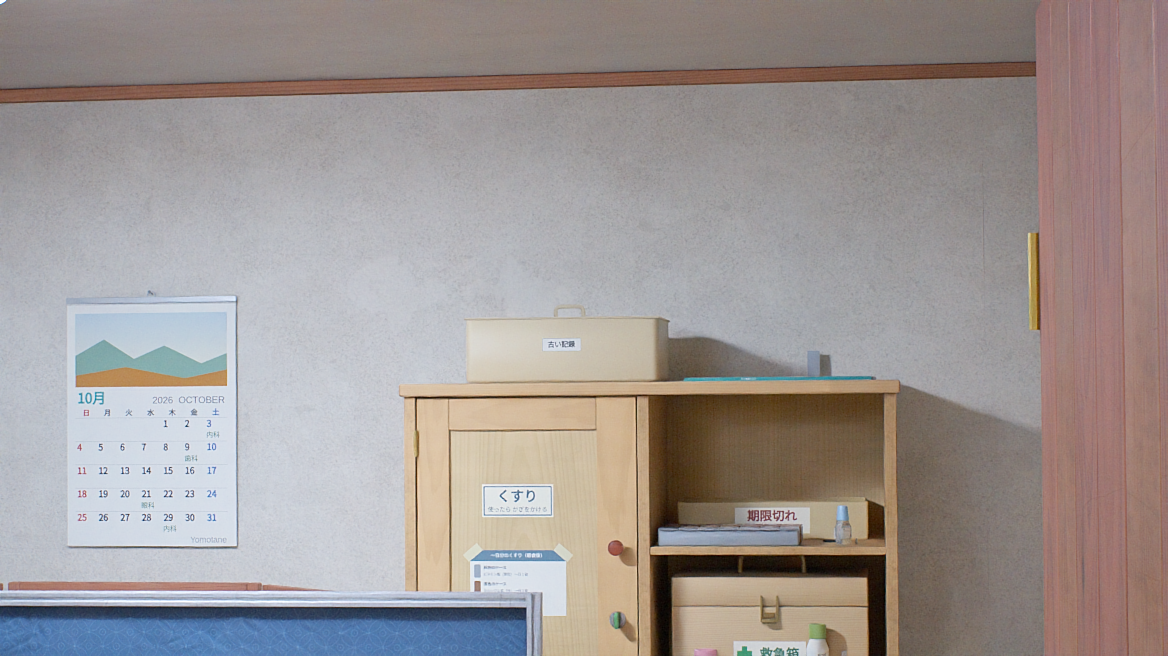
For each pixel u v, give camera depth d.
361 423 3.774
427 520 3.414
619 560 3.374
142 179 3.836
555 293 3.738
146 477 3.809
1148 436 0.848
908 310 3.662
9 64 3.578
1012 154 3.647
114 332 3.823
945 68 3.654
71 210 3.851
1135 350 0.886
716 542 3.375
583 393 3.374
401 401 3.766
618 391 3.367
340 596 3.172
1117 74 0.936
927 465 3.650
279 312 3.798
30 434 3.849
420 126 3.776
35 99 3.853
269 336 3.799
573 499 3.392
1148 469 0.849
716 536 3.375
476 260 3.757
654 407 3.467
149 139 3.836
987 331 3.644
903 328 3.662
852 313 3.673
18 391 3.854
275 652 3.199
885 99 3.676
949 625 3.638
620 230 3.727
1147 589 0.856
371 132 3.786
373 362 3.774
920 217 3.663
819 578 3.387
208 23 3.203
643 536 3.370
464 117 3.766
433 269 3.766
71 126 3.855
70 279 3.847
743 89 3.707
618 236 3.727
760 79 3.693
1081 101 1.092
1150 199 0.834
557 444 3.397
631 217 3.725
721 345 3.699
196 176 3.824
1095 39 1.022
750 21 3.226
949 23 3.255
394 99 3.783
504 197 3.754
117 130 3.844
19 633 3.237
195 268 3.819
